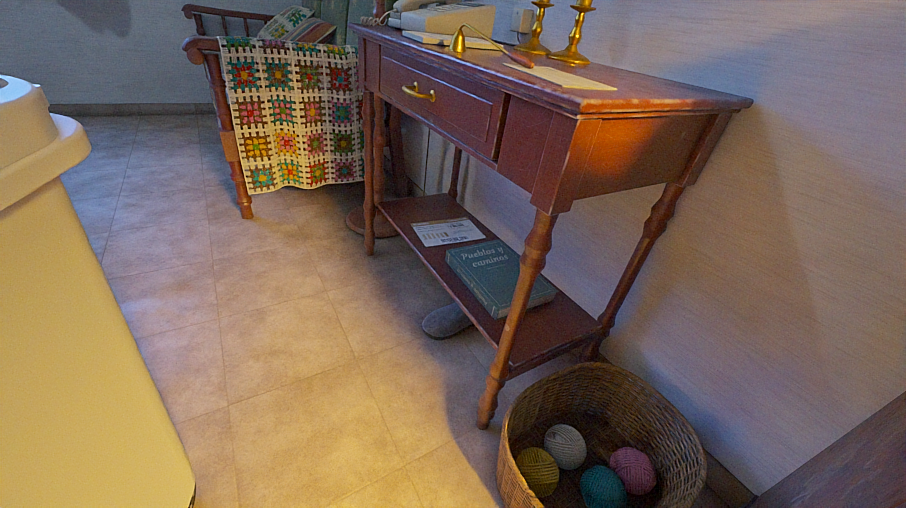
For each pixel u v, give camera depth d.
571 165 0.471
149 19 2.126
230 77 1.166
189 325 0.999
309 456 0.757
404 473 0.751
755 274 0.654
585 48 0.851
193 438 0.759
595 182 0.540
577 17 0.736
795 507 0.456
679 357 0.809
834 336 0.580
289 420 0.814
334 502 0.694
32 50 1.966
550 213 0.505
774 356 0.655
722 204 0.676
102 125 2.112
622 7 0.759
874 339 0.542
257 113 1.267
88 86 2.149
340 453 0.769
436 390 0.922
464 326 1.090
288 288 1.166
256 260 1.263
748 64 0.602
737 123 0.631
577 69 0.647
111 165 1.717
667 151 0.596
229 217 1.468
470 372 0.980
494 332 0.825
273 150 1.359
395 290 1.219
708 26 0.638
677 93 0.531
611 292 0.929
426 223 1.192
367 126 1.084
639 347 0.892
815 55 0.534
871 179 0.512
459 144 0.674
